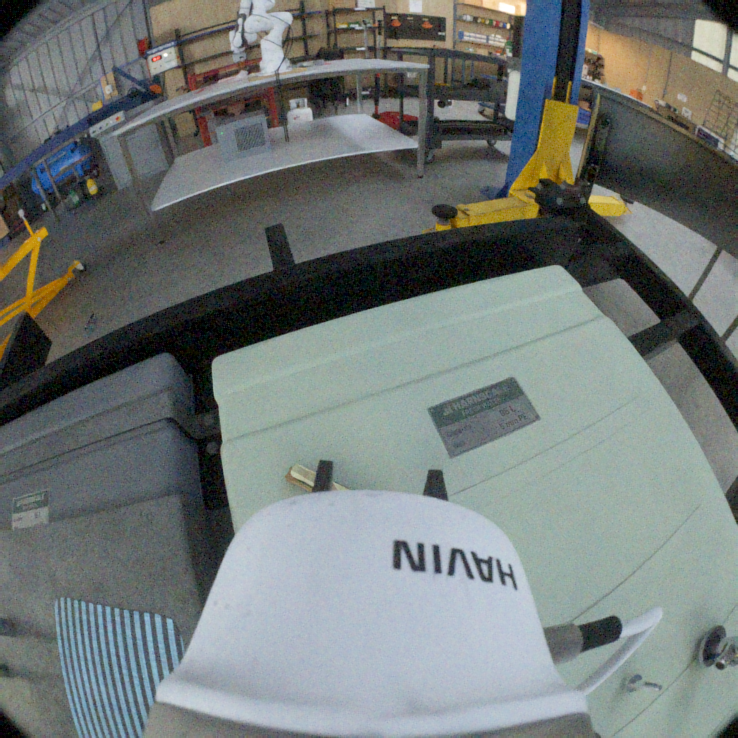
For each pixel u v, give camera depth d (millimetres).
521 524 297
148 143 2400
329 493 73
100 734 122
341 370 418
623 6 2254
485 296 478
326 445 359
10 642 155
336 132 2070
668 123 590
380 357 427
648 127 663
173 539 290
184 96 1520
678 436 327
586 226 593
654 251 1581
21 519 282
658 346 509
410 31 3400
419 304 472
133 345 439
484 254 552
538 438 349
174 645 222
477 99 1747
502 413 369
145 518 301
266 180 2100
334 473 340
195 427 452
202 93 1279
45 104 2143
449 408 377
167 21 2132
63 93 2221
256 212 1802
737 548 216
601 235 787
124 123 2082
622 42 3007
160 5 1843
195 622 241
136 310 1371
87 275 1647
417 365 417
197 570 285
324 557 54
